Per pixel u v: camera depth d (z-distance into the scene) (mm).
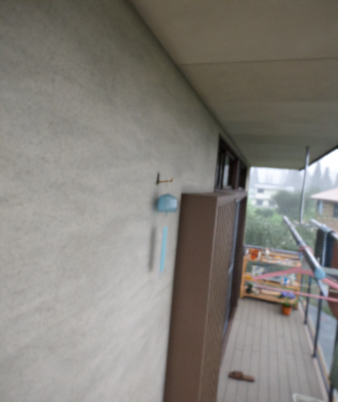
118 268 758
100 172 633
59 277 537
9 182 413
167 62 944
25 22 412
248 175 5095
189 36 818
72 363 603
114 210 708
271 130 1996
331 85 1088
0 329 423
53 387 552
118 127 688
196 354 1230
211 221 1203
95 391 706
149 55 810
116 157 693
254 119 1725
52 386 549
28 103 431
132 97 739
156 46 849
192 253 1229
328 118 1556
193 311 1231
